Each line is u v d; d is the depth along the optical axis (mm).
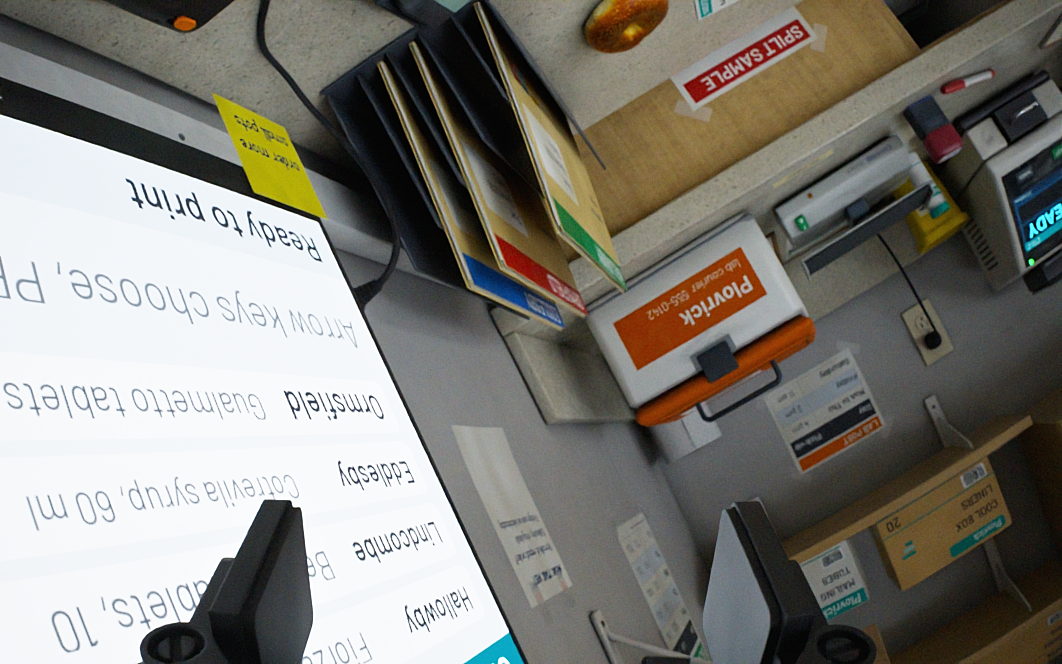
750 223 974
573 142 902
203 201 364
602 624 819
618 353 1062
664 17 758
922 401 1332
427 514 395
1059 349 1188
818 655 109
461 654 353
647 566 1113
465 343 921
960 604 1269
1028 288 1154
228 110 435
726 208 942
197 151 384
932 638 1252
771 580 125
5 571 185
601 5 729
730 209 953
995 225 1049
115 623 207
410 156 694
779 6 860
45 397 226
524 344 1053
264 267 382
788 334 947
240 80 643
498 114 856
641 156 1003
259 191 417
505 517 762
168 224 329
